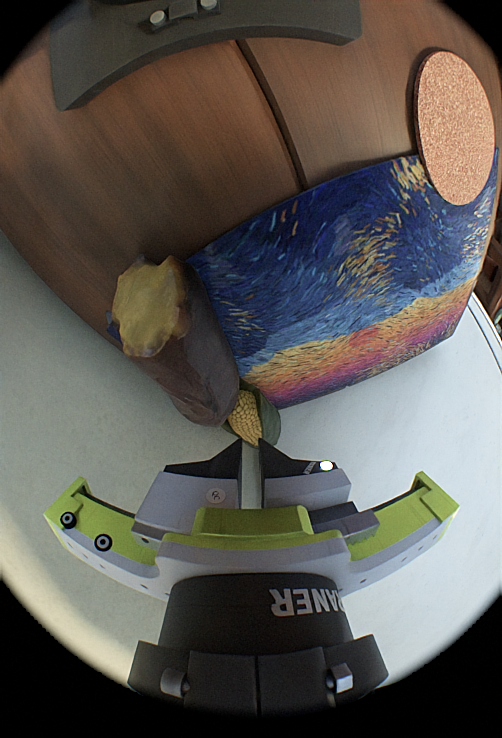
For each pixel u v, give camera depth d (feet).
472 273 0.408
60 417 0.359
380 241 0.365
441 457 0.607
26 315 0.312
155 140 0.220
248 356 0.632
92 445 0.431
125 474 0.500
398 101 0.164
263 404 0.680
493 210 0.240
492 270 2.253
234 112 0.210
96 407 0.497
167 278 0.290
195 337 0.322
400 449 0.768
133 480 0.517
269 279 0.432
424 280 0.444
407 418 0.824
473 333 0.751
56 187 0.206
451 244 0.345
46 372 0.353
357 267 0.416
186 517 0.166
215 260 0.388
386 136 0.218
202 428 0.985
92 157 0.202
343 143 0.242
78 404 0.435
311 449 1.022
